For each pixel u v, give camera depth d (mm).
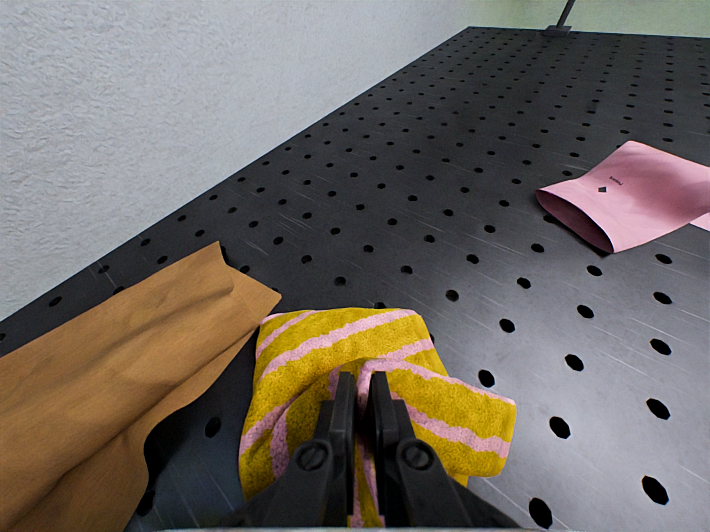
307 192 313
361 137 387
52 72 210
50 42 202
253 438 115
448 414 120
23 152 217
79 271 263
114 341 185
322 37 405
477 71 517
